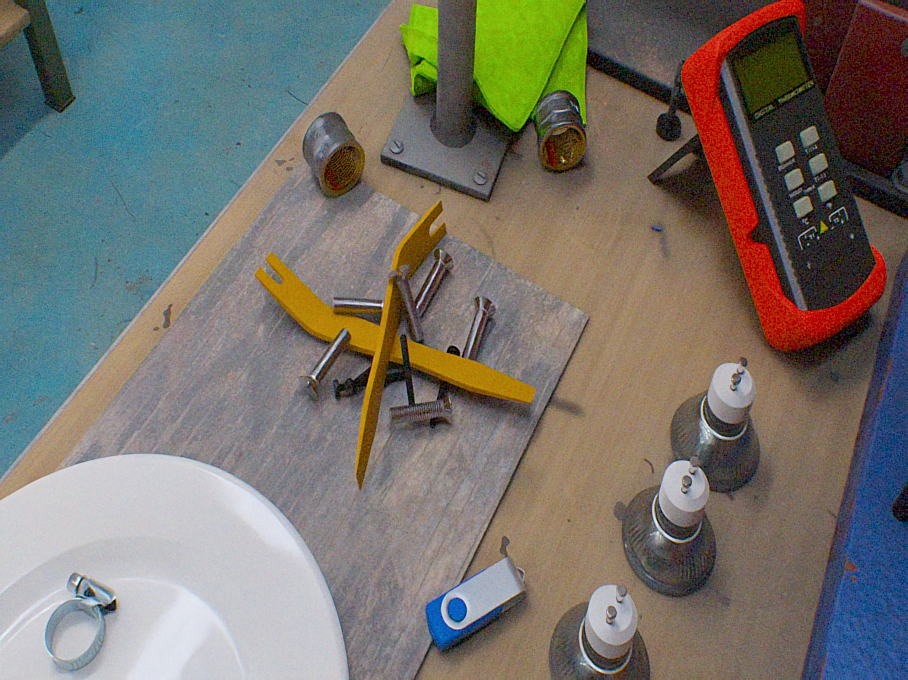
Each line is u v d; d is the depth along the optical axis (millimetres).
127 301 1700
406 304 542
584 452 521
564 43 676
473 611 458
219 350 544
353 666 452
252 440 514
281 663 434
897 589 441
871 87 592
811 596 483
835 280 537
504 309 567
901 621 433
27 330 1659
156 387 529
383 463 510
